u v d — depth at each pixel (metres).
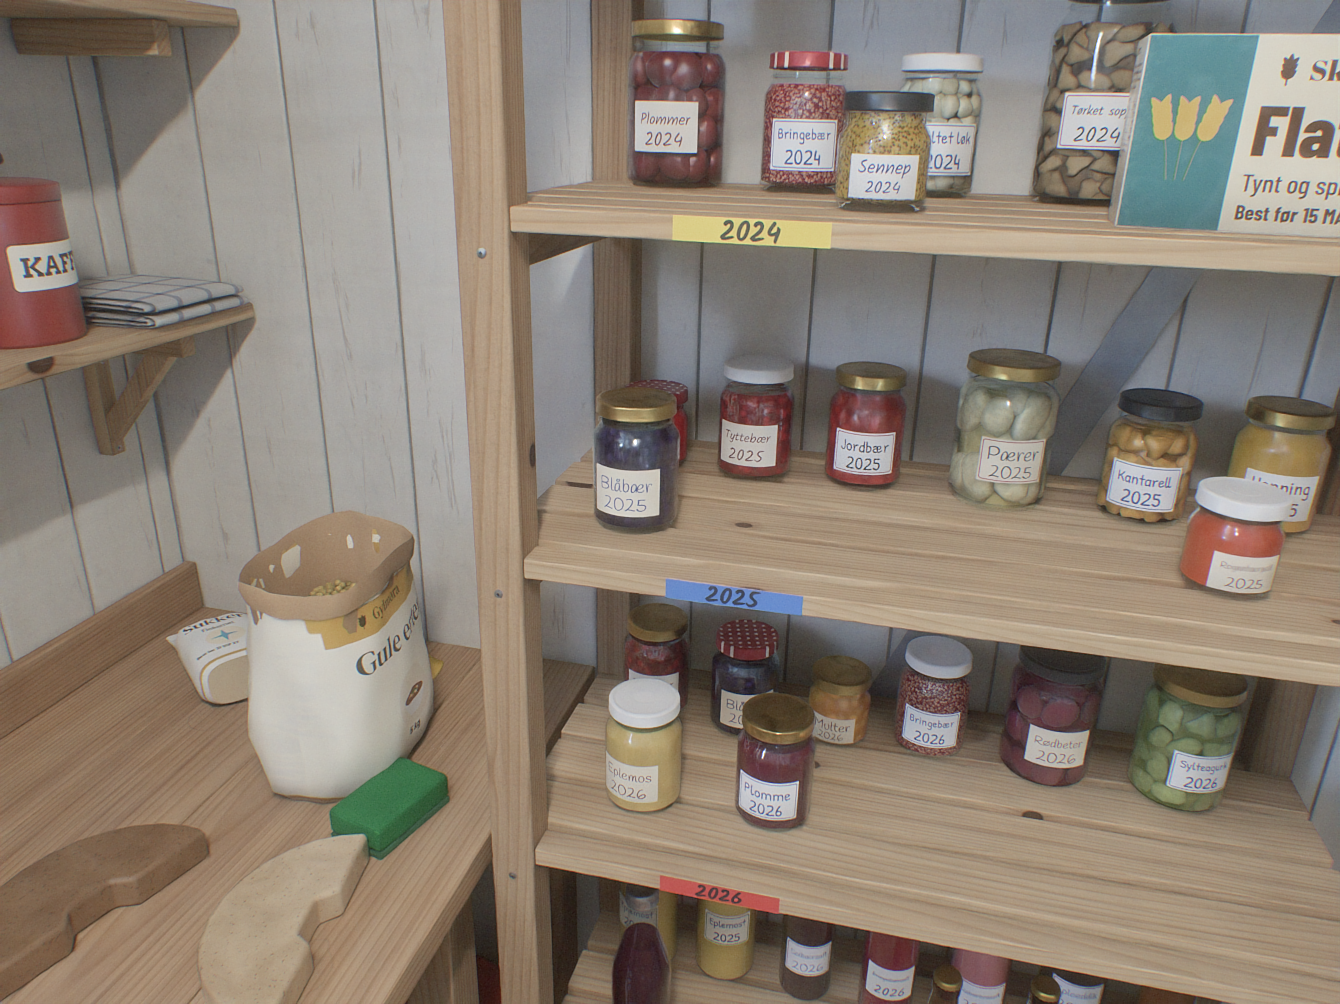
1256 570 0.746
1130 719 1.116
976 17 0.907
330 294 1.166
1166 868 0.912
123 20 0.989
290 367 1.216
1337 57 0.600
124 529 1.252
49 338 0.947
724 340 1.072
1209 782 0.961
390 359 1.178
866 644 1.162
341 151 1.100
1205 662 0.699
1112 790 1.017
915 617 0.740
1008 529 0.889
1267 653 0.690
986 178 0.953
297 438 1.251
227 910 0.821
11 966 0.770
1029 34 0.902
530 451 0.798
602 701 1.151
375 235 1.126
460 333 1.144
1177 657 0.703
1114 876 0.907
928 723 1.034
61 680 1.154
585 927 1.432
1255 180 0.635
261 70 1.089
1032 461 0.901
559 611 1.248
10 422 1.076
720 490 0.963
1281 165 0.628
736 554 0.824
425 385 1.179
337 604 0.910
